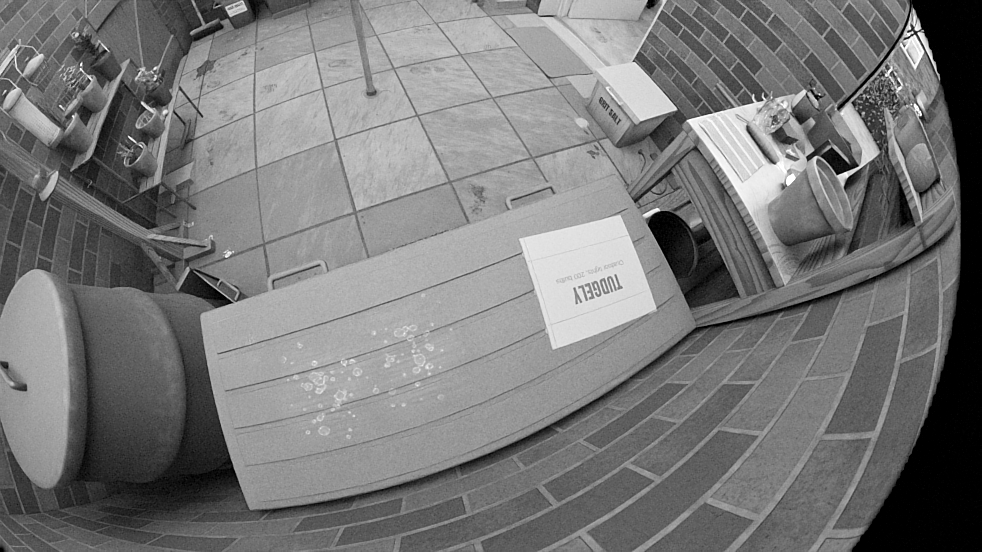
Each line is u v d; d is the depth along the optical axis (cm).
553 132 154.9
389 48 184.4
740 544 7.7
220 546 29.5
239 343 56.6
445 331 59.1
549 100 165.1
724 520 11.2
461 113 159.2
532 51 184.4
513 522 27.5
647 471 25.1
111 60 91.8
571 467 35.4
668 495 19.0
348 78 172.1
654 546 13.6
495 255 64.9
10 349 25.0
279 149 150.7
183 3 185.6
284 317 59.3
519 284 62.3
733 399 26.6
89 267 80.6
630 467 27.9
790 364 22.5
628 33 208.5
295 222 133.5
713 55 96.0
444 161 146.3
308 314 59.7
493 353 57.2
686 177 55.3
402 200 137.7
